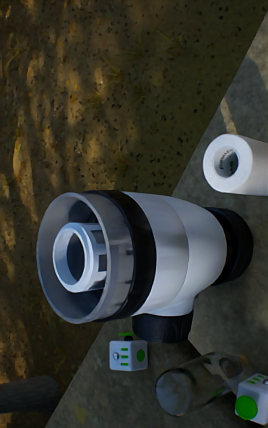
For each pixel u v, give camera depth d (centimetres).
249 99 36.6
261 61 35.6
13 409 174.8
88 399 53.8
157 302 27.7
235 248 35.4
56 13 199.3
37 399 181.8
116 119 161.2
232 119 38.0
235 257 34.5
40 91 206.7
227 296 38.0
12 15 239.6
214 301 39.1
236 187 29.0
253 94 36.3
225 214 35.4
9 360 229.3
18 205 220.5
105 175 165.0
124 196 27.3
